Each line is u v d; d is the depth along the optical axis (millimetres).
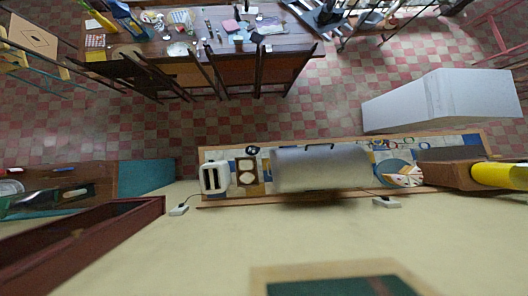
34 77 2016
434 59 2051
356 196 808
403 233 472
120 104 1947
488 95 1029
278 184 672
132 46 1228
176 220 677
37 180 932
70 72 2028
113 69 1117
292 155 686
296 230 530
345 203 748
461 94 1031
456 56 2058
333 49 2081
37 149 1846
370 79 2001
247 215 681
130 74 1207
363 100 1949
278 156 688
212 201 875
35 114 1926
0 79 2012
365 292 281
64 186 925
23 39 1113
